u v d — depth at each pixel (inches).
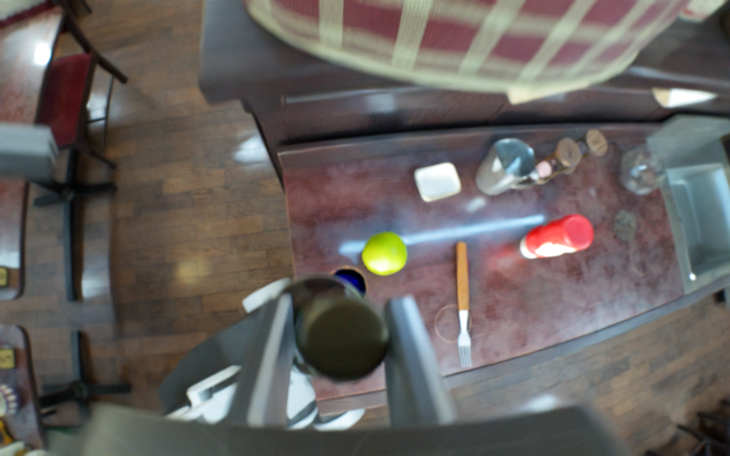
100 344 49.46
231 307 53.97
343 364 3.51
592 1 4.19
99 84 58.95
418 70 6.04
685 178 36.55
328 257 23.86
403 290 23.98
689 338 62.59
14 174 3.94
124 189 55.52
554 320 24.76
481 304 24.39
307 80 6.42
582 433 1.99
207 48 6.00
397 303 4.45
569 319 24.92
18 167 3.75
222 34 6.10
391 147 24.26
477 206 25.89
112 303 51.28
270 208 58.06
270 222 57.58
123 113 58.34
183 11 64.56
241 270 55.40
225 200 57.42
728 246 31.50
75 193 51.64
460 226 25.40
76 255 51.90
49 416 44.76
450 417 2.66
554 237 20.53
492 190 25.15
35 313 48.41
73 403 46.26
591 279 25.84
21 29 33.55
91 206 54.05
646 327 61.73
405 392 3.02
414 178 25.75
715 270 27.96
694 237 35.65
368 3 4.79
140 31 62.47
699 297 26.99
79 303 50.30
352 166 25.40
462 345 23.43
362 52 5.92
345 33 5.56
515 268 25.24
